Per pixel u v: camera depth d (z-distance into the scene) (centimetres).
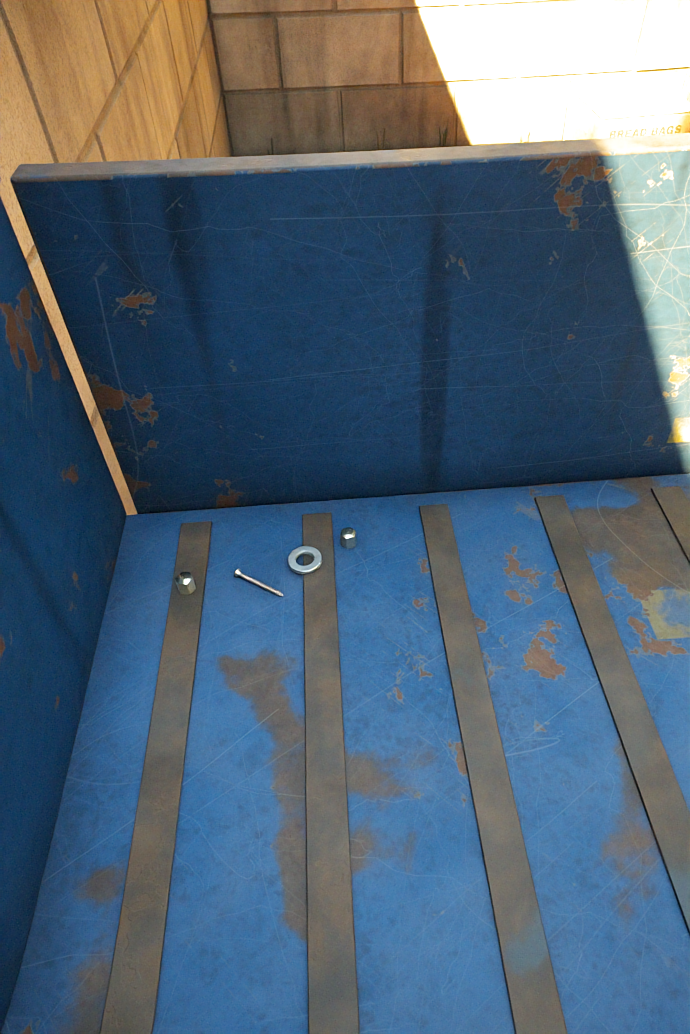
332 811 48.0
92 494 59.1
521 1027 39.8
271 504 69.8
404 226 51.4
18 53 88.6
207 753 51.2
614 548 64.1
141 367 57.7
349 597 60.7
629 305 57.7
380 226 51.3
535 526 66.1
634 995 41.0
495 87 286.6
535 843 46.7
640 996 41.0
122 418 61.1
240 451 64.7
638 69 287.2
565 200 51.2
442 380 61.1
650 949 42.5
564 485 69.9
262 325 55.9
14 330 47.3
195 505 69.0
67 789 49.7
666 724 52.3
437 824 47.5
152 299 53.7
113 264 51.6
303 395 60.9
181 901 44.6
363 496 70.1
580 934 43.1
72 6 110.2
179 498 68.1
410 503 68.5
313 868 45.6
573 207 51.7
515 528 66.0
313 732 51.9
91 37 117.8
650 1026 40.1
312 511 68.0
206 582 62.1
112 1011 40.7
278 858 46.3
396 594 60.8
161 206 49.1
